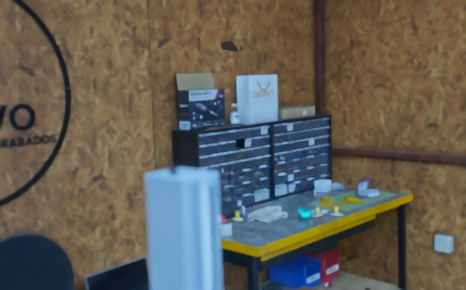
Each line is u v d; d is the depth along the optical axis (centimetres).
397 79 306.8
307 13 328.1
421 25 295.5
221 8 279.3
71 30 222.8
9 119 207.4
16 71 208.4
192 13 266.1
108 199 238.8
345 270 341.4
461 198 291.0
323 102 337.4
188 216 92.7
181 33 262.0
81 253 231.3
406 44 301.7
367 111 320.5
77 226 229.3
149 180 96.9
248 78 277.4
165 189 94.2
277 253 222.0
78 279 231.1
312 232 234.8
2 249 203.1
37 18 212.5
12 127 208.4
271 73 308.6
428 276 307.2
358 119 324.8
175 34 259.6
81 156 228.7
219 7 278.3
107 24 234.0
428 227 304.1
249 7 293.4
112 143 238.6
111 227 240.7
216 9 276.9
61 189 223.3
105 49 233.9
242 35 290.9
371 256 328.6
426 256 306.6
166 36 255.9
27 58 211.0
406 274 315.4
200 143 255.0
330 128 321.1
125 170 244.0
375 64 314.5
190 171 98.6
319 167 328.7
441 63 290.6
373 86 316.5
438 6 289.0
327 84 336.2
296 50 322.9
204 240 95.8
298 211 249.6
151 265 98.9
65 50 221.4
